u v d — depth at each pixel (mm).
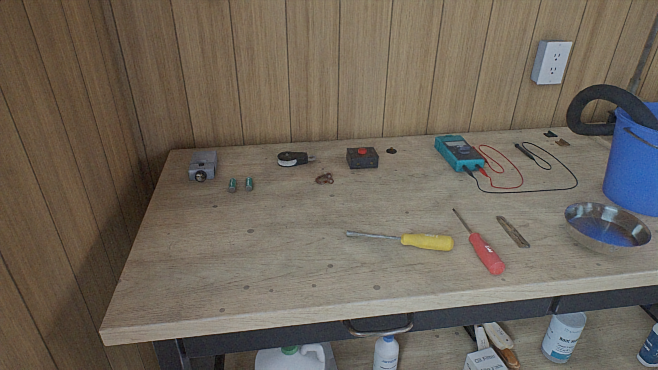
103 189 941
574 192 1015
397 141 1263
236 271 774
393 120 1270
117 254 997
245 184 1043
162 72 1105
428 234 824
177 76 1116
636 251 800
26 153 654
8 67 624
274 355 1086
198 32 1069
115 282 973
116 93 1064
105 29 1020
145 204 1240
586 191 1019
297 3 1068
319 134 1258
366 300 713
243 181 1056
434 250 827
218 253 817
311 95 1194
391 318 822
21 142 643
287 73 1153
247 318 689
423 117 1279
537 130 1337
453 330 1463
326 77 1174
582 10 1182
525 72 1252
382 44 1150
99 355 863
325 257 808
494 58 1217
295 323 711
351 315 720
